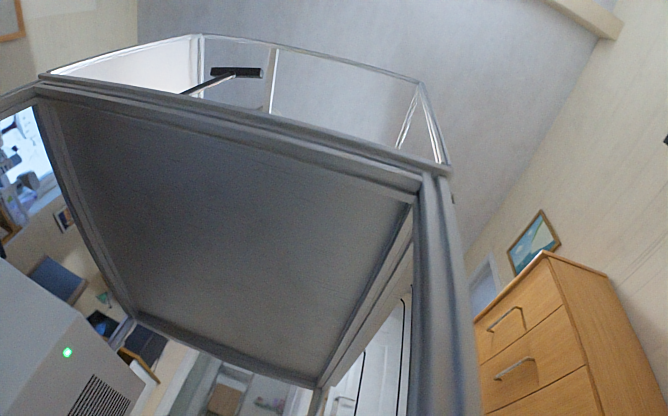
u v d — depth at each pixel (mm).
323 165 455
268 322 892
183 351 1944
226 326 989
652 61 845
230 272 758
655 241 764
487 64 1538
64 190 648
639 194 886
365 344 829
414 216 422
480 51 1502
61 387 242
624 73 1030
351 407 1779
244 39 1056
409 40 1559
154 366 1779
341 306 751
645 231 821
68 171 628
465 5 1357
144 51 810
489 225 2210
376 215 544
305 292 742
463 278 290
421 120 1861
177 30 1716
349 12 1517
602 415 481
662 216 752
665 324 628
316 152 434
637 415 476
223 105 468
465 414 179
